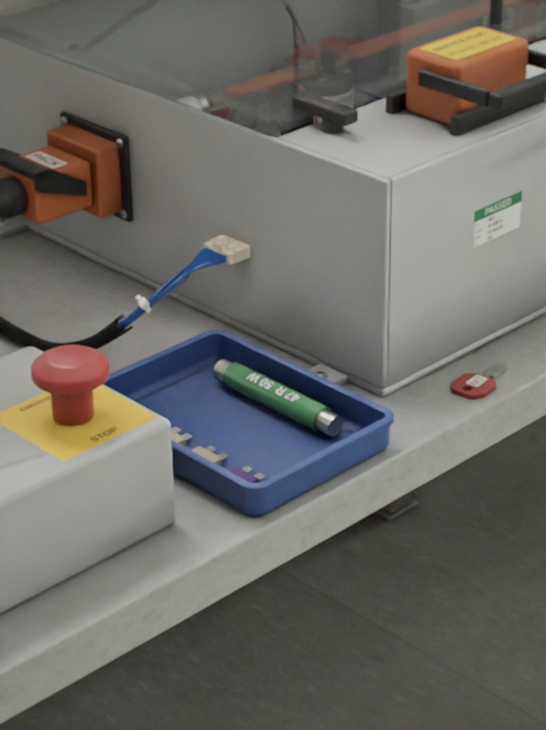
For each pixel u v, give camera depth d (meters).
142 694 2.087
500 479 2.486
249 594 2.257
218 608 2.232
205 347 1.104
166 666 2.132
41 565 0.894
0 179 1.151
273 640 2.174
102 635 0.891
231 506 0.972
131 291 1.204
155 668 2.129
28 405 0.940
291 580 2.282
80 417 0.918
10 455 0.897
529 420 1.102
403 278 1.047
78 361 0.906
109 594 0.903
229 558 0.941
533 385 1.091
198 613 2.223
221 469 0.964
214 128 1.100
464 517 2.404
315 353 1.104
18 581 0.887
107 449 0.902
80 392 0.901
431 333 1.085
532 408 1.099
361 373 1.079
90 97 1.183
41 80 1.217
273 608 2.231
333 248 1.058
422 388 1.084
